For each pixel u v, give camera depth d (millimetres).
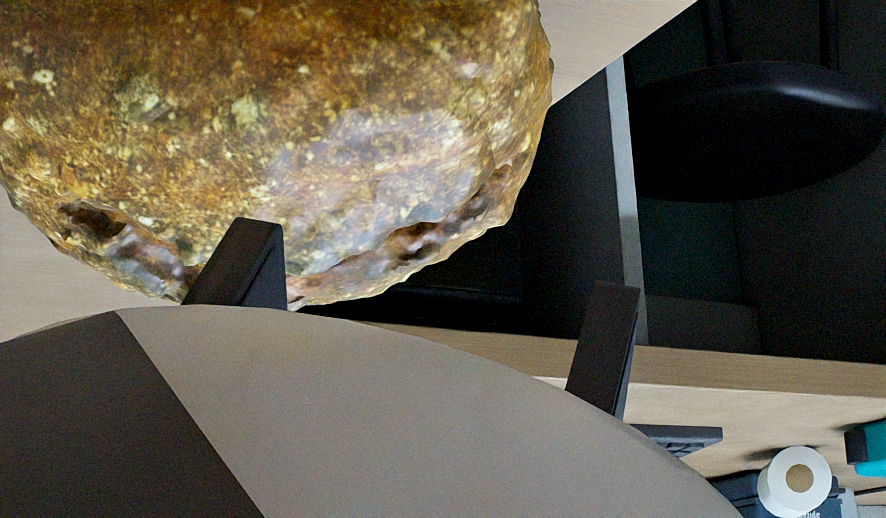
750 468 1389
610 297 118
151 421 78
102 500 70
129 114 334
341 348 90
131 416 78
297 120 335
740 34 1877
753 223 1814
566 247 1108
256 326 92
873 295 1597
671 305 1723
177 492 69
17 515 69
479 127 352
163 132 335
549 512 82
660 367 971
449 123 346
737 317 1768
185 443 74
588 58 452
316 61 333
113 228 366
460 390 88
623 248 1037
